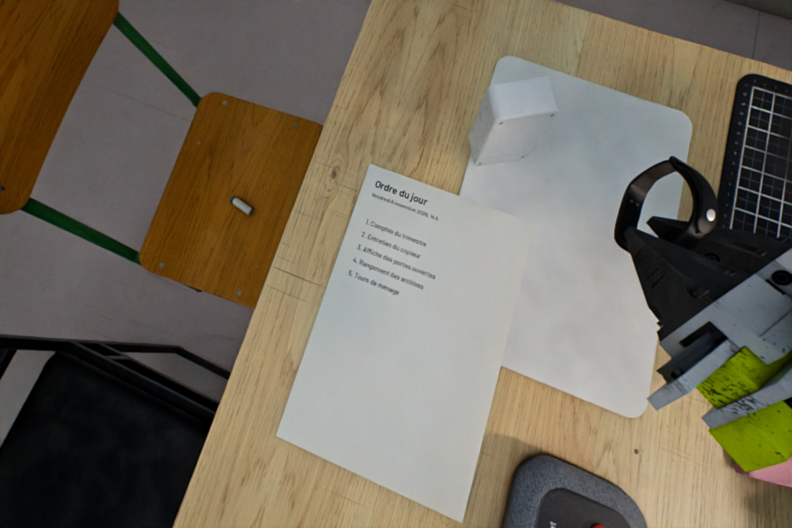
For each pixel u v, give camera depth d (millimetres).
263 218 747
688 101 470
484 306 408
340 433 386
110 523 608
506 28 493
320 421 389
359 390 394
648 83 475
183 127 1290
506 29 493
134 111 1304
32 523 615
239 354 409
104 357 720
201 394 771
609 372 399
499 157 434
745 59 481
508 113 360
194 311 1160
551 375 399
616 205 438
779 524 373
